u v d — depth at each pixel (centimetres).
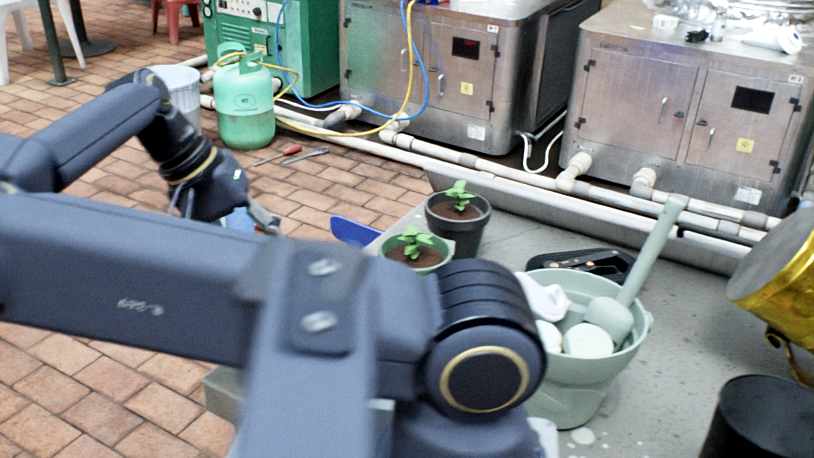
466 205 116.3
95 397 201.2
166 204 296.1
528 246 121.6
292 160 332.2
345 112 358.6
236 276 42.9
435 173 132.0
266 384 16.0
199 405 199.7
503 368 44.0
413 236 100.8
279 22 383.3
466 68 325.7
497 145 335.9
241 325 19.4
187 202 73.3
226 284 43.0
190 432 191.0
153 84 70.1
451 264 48.6
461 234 110.8
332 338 17.4
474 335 43.4
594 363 75.4
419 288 48.1
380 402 62.7
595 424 87.2
